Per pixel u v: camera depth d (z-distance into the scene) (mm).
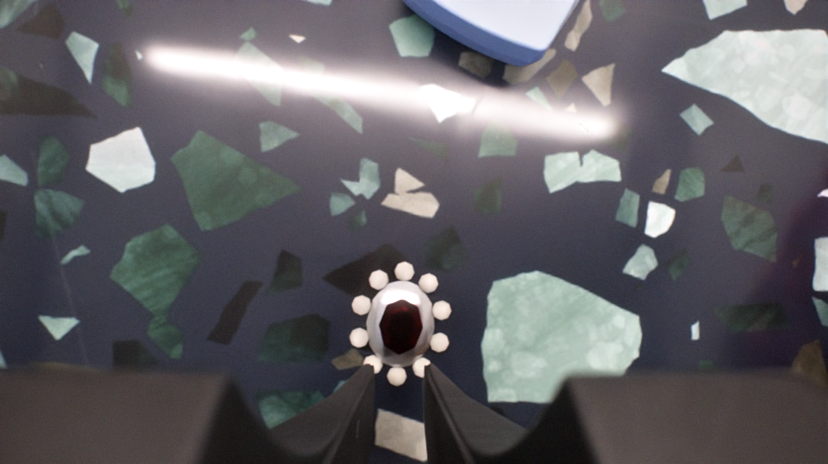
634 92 164
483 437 76
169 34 155
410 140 160
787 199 168
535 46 140
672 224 165
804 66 168
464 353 161
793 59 168
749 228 167
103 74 154
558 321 163
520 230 162
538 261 163
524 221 162
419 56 160
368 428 124
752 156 167
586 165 163
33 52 152
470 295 161
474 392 161
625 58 164
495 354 162
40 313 153
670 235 165
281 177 157
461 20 139
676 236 165
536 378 163
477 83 161
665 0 165
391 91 159
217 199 156
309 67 158
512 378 162
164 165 155
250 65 157
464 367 161
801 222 168
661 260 165
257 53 157
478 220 161
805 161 168
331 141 158
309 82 158
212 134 156
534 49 140
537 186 162
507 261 162
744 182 167
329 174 158
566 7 140
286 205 157
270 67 157
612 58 164
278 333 158
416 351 154
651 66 165
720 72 166
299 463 54
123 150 154
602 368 164
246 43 156
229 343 157
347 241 159
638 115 164
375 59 159
